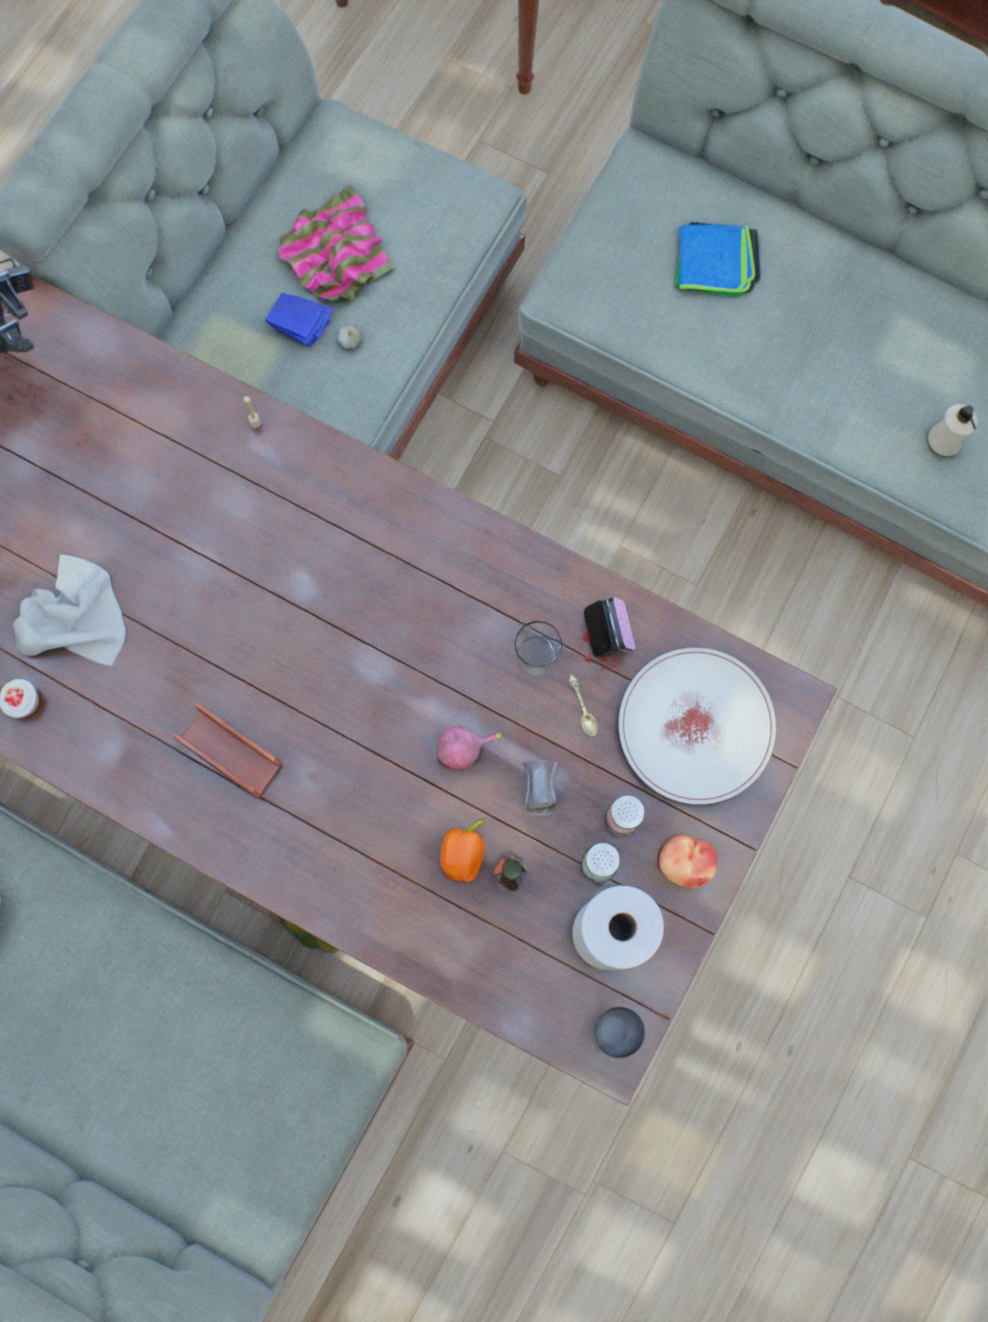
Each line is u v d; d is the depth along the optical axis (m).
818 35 2.734
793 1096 3.079
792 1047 3.104
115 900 2.763
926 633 3.326
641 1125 3.062
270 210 3.096
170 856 3.187
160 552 2.569
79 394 2.639
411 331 3.031
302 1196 2.628
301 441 2.621
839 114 2.863
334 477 2.605
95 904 2.760
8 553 2.566
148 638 2.532
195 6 2.700
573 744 2.497
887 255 3.102
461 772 2.483
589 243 3.085
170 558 2.567
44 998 2.706
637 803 2.376
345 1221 3.007
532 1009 2.391
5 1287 2.158
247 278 3.058
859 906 3.177
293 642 2.533
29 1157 2.552
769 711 2.492
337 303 3.039
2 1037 2.683
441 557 2.572
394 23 3.700
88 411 2.631
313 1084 2.673
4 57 3.672
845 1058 3.099
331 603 2.551
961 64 2.672
